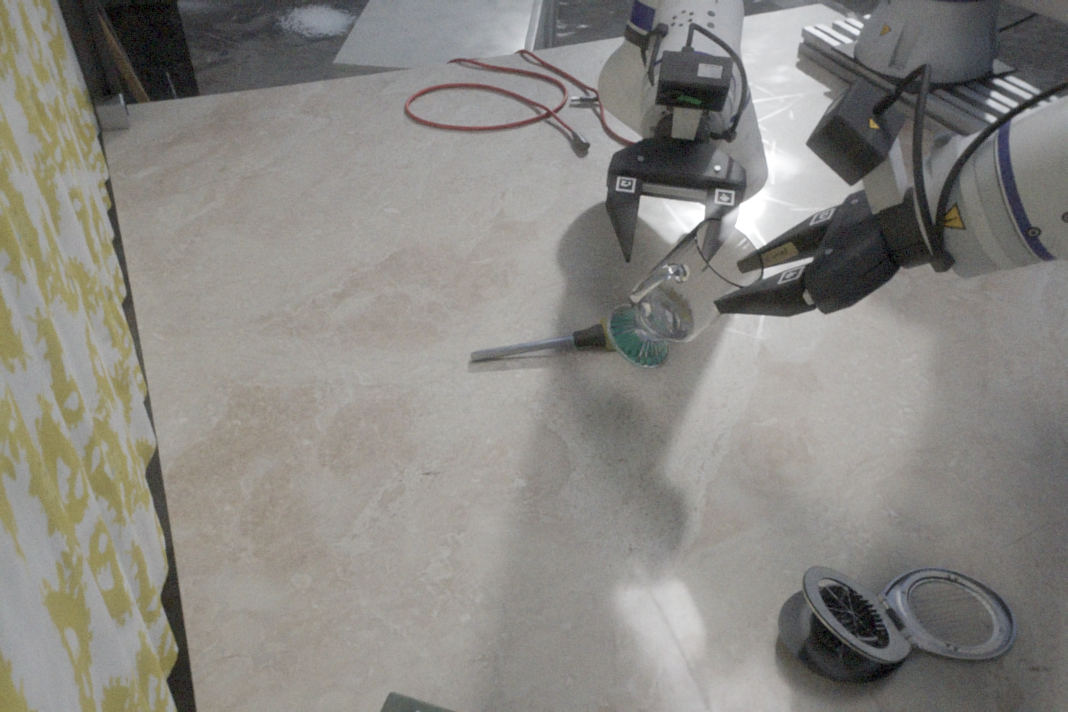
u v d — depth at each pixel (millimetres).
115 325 792
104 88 1364
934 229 632
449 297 1062
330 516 811
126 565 617
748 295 739
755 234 1176
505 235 1166
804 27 1604
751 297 737
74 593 412
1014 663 718
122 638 545
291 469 853
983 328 1033
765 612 744
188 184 1245
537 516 814
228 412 910
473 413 914
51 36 1063
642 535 800
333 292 1066
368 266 1108
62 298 590
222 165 1287
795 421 913
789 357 989
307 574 764
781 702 686
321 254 1125
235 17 3884
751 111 1070
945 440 898
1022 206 605
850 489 846
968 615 749
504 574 766
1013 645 730
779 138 1380
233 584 756
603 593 754
